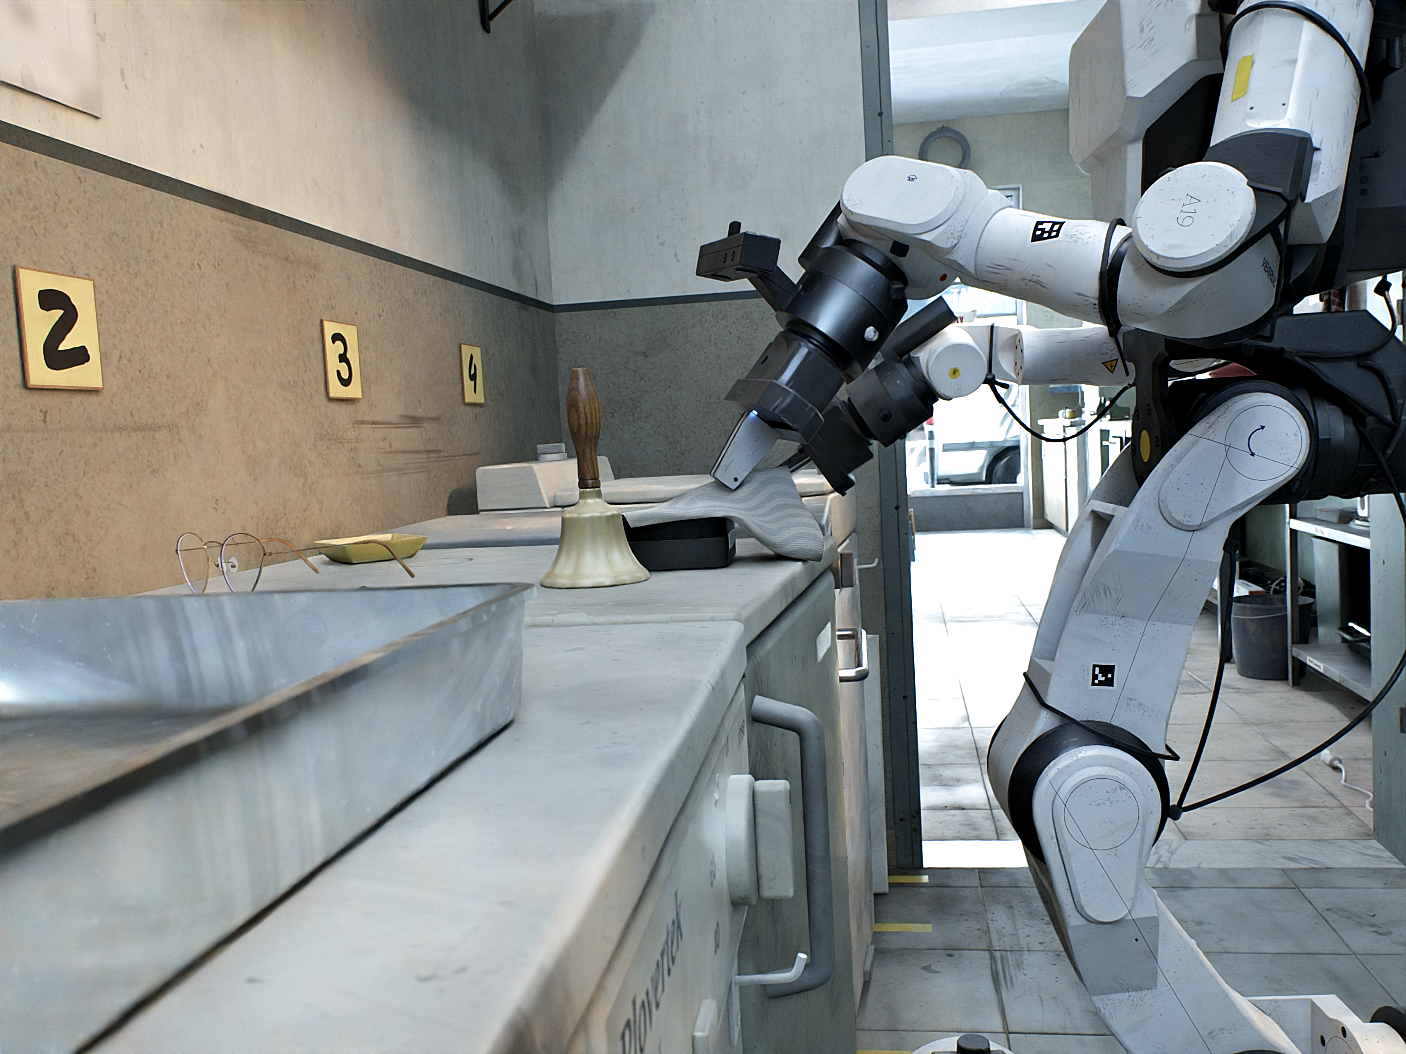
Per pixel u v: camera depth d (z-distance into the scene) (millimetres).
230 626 486
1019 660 4771
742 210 2570
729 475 1008
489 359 2215
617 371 2641
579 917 279
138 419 1178
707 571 953
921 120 9811
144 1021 230
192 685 489
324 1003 234
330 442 1578
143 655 493
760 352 2590
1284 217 798
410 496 1829
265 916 279
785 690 892
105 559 1121
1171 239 818
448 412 2000
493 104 2299
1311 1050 1273
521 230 2442
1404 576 2430
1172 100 1023
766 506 1011
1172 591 1099
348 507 1621
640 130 2588
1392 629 2501
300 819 290
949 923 2335
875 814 2511
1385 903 2314
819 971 769
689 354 2614
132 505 1164
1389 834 2561
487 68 2273
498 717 432
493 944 257
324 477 1557
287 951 259
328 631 479
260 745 270
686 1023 428
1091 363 1409
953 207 938
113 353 1145
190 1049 218
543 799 358
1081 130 1180
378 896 288
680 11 2553
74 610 498
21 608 502
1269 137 812
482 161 2222
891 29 6042
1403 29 904
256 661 484
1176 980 1143
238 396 1360
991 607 6113
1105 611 1116
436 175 1991
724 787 563
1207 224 807
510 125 2399
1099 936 1110
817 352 989
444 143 2033
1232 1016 1143
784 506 1014
